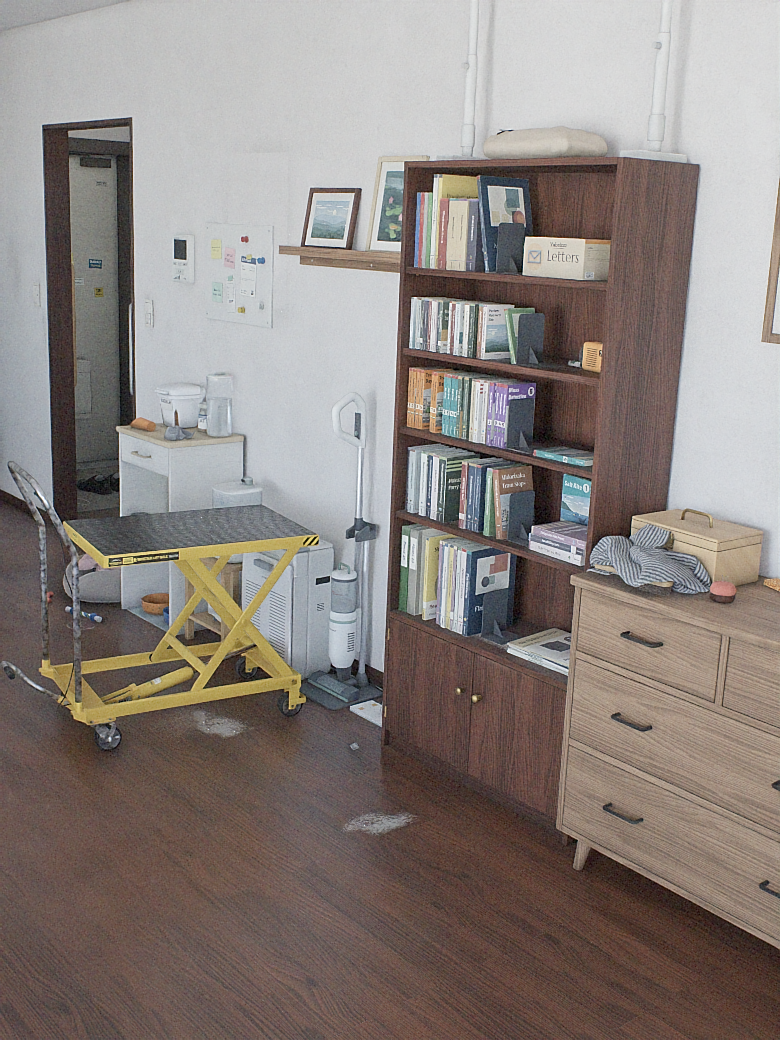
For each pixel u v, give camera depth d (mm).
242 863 3103
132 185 5254
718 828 2718
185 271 4957
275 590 4288
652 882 3091
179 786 3508
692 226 3043
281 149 4382
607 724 2939
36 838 3186
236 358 4788
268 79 4390
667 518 3029
